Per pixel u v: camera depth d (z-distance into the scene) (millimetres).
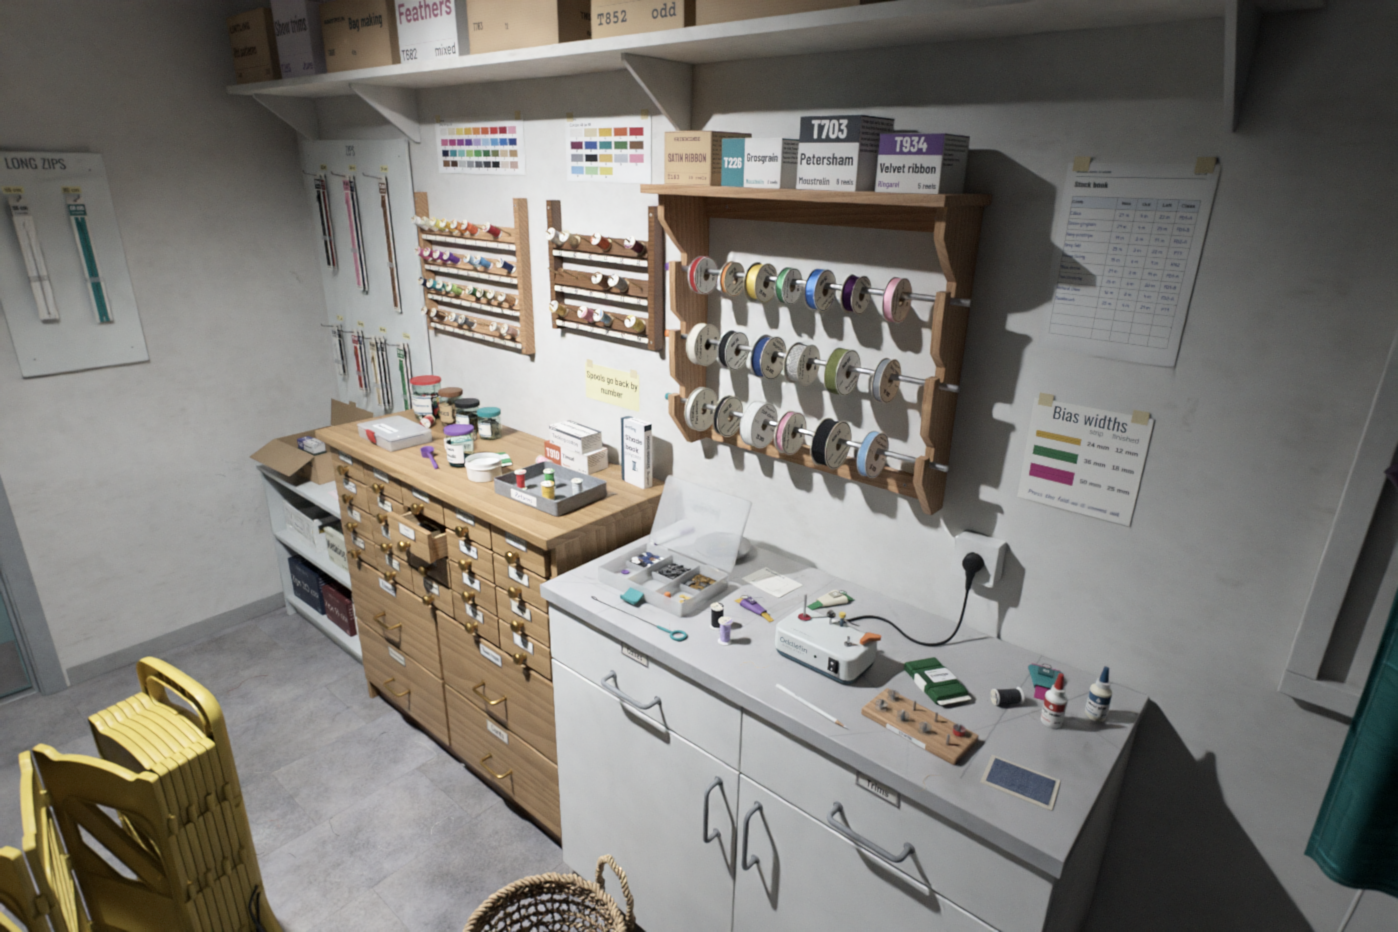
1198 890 1404
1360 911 1243
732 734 1418
